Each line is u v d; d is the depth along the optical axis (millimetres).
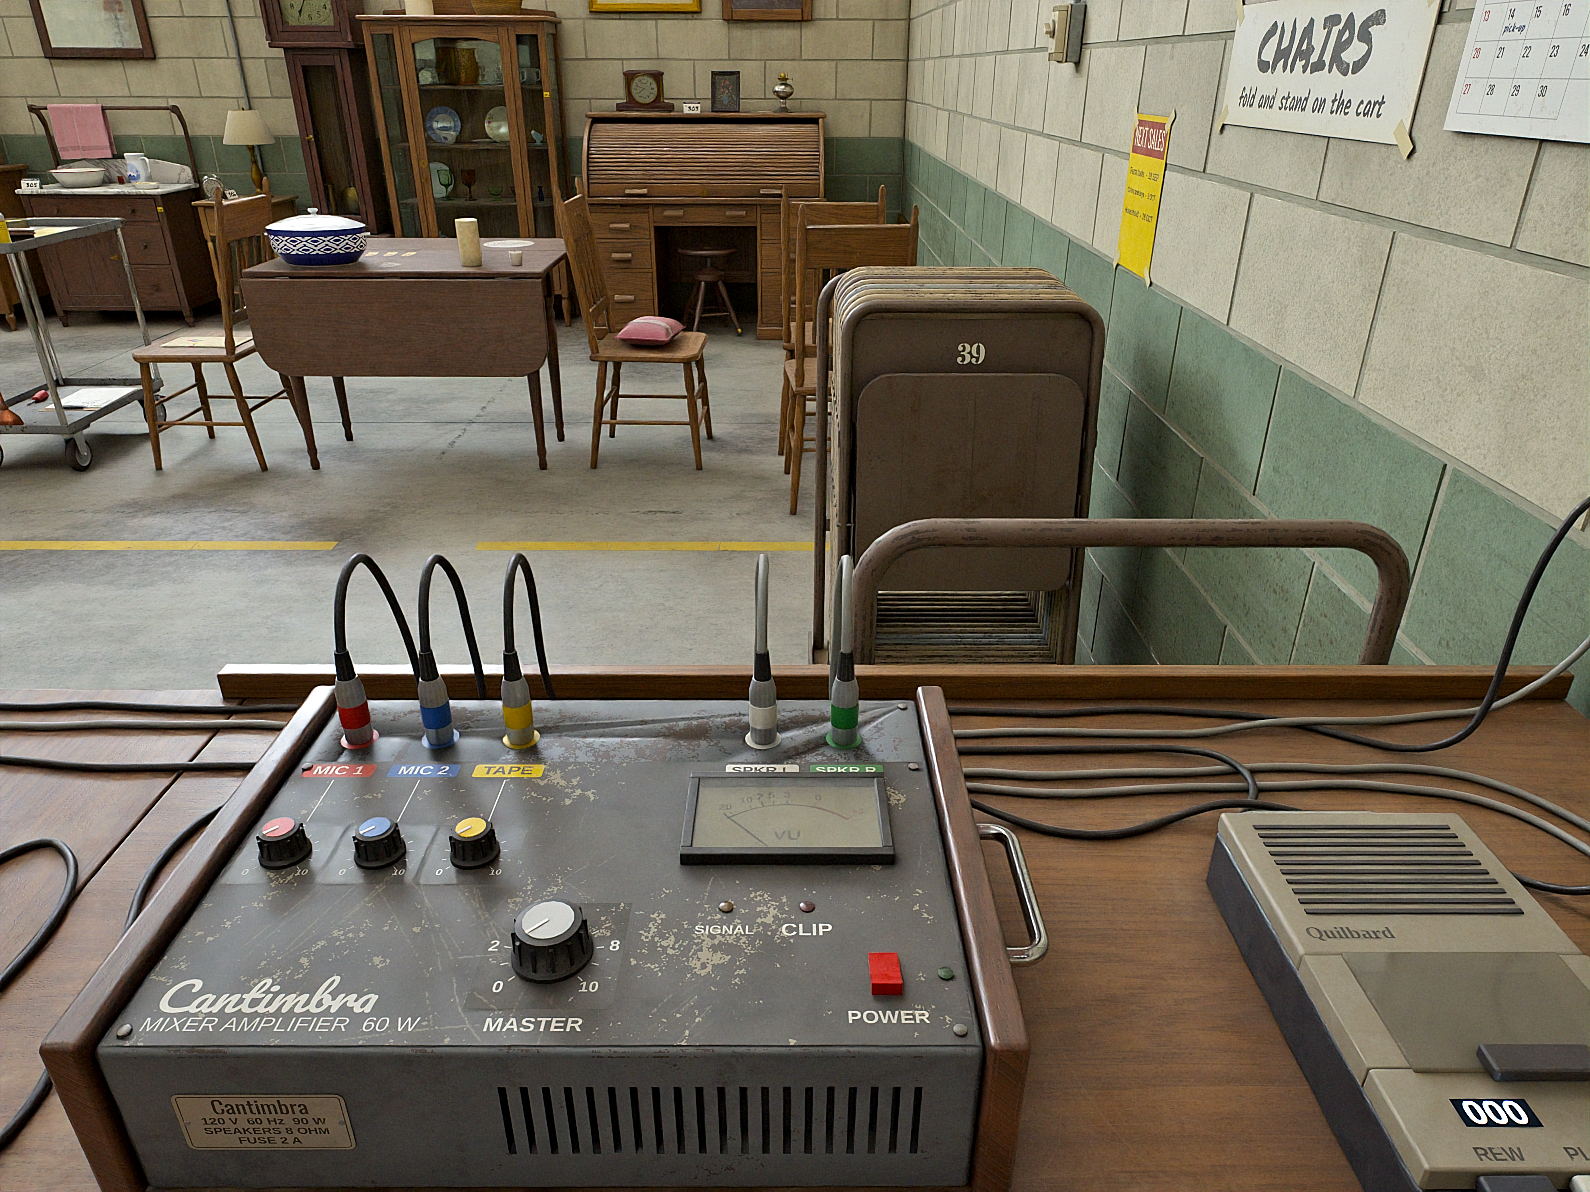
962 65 4110
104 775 784
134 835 723
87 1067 445
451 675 870
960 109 4155
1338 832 640
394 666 881
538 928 480
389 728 663
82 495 3768
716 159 5599
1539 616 946
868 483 1851
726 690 877
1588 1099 474
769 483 3899
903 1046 449
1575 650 836
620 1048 448
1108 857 706
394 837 547
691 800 586
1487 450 1017
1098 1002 596
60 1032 443
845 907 522
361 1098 458
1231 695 881
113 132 6151
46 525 3520
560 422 4292
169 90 6052
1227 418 1621
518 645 2797
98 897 669
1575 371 904
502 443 4306
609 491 3820
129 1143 472
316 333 3708
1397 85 1162
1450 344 1075
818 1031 455
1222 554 1639
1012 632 2164
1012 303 1768
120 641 2810
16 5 5860
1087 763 801
